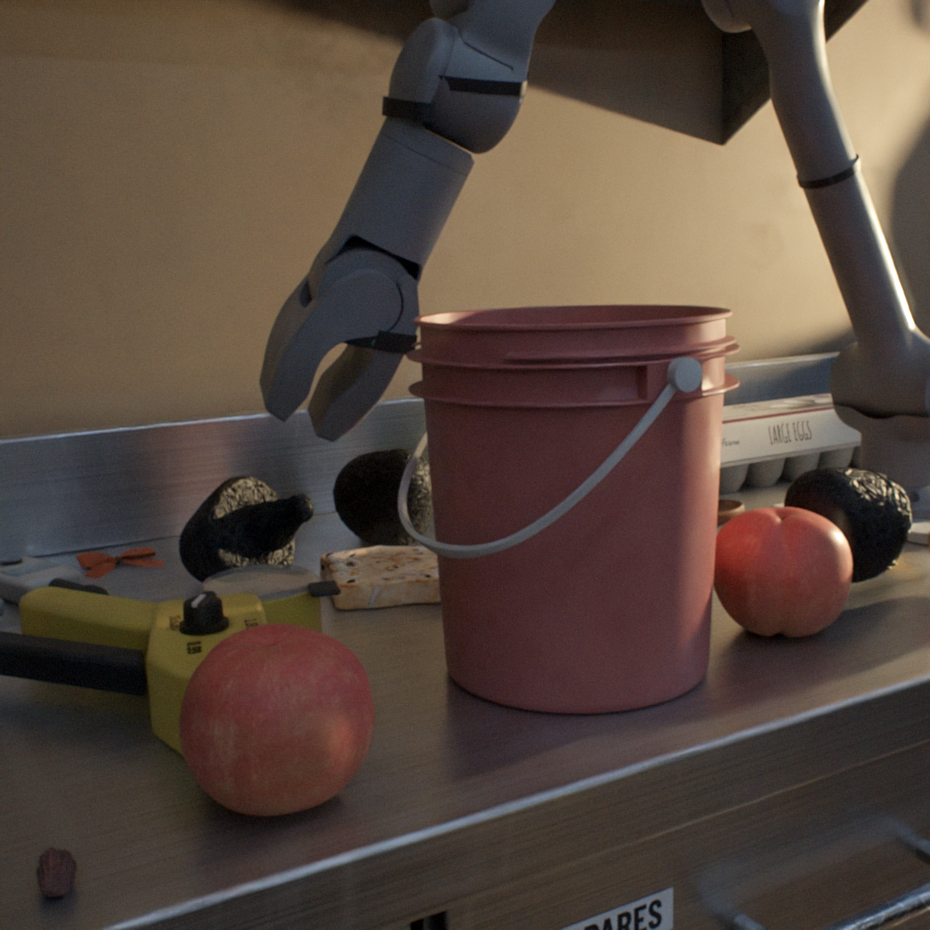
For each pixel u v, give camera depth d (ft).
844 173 2.930
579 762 1.791
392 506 3.005
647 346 1.847
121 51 3.199
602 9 3.959
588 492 1.876
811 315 4.644
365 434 3.560
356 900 1.553
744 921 1.970
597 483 1.813
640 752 1.819
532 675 1.965
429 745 1.869
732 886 1.969
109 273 3.262
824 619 2.254
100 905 1.436
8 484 3.059
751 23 2.803
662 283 4.246
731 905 1.974
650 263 4.207
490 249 3.866
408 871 1.588
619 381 1.844
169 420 3.282
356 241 2.594
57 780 1.785
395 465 3.002
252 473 3.394
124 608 2.227
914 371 3.075
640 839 1.796
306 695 1.570
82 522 3.168
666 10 4.092
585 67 3.956
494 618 1.979
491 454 1.912
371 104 3.586
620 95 4.043
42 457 3.093
